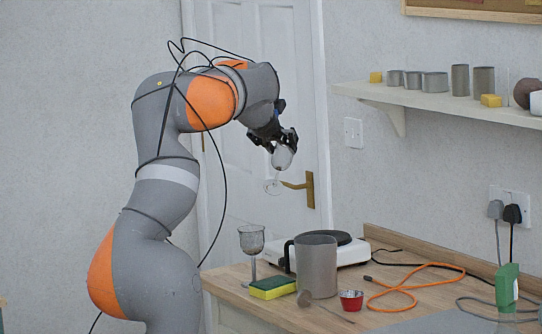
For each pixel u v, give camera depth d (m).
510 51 3.101
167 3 4.619
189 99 2.779
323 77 3.854
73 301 4.612
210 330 4.821
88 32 4.487
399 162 3.586
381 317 3.034
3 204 4.427
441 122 3.387
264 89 3.124
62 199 4.532
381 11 3.549
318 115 3.898
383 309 3.072
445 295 3.169
